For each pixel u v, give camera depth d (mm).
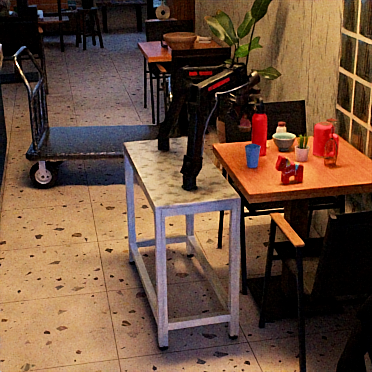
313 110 4010
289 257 3022
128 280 3751
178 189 3060
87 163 5481
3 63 9087
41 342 3226
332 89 3710
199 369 3021
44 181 4975
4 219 4512
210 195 2991
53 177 4952
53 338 3255
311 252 3067
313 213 4150
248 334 3263
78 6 10883
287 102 3918
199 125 2973
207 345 3186
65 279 3771
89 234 4287
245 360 3076
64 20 9588
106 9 11444
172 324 3116
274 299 3512
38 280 3765
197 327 3323
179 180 3160
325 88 3805
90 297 3593
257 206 3524
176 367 3037
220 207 2965
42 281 3754
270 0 4173
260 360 3075
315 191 2985
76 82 8037
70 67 8801
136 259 3681
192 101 2959
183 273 3814
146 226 4383
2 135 5240
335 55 3633
